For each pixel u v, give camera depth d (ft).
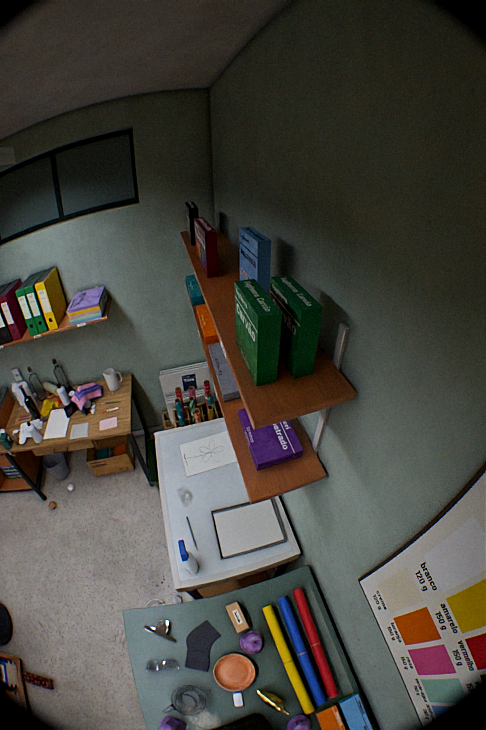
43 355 6.350
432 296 1.129
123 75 2.692
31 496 6.710
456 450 1.060
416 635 1.107
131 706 2.730
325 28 1.049
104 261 5.683
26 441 5.482
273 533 3.795
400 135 0.995
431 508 1.227
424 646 0.989
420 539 1.256
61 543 5.768
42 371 6.579
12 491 6.688
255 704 1.749
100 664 3.447
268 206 2.914
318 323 1.811
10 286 4.726
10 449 5.231
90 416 6.228
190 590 3.362
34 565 5.046
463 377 1.002
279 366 2.139
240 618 2.646
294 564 4.151
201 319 4.581
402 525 1.490
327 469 2.597
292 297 1.846
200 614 2.770
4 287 4.757
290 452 2.627
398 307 1.394
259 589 3.046
